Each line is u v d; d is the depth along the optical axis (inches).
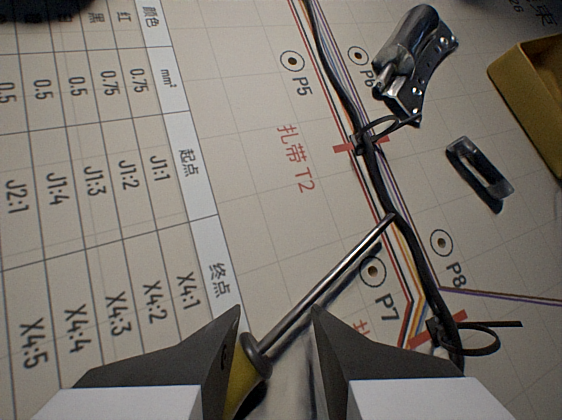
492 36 10.07
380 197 6.63
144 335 4.55
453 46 8.90
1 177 4.68
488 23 10.26
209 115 6.07
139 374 2.44
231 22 7.02
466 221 7.12
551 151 8.36
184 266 5.03
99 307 4.50
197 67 6.36
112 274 4.69
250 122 6.29
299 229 5.83
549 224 7.90
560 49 9.50
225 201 5.59
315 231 5.92
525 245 7.41
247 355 3.86
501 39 10.17
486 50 9.70
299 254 5.67
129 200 5.11
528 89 8.31
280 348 5.04
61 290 4.44
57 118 5.21
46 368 4.11
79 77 5.55
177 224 5.21
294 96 6.85
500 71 8.83
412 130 7.58
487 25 10.20
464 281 6.55
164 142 5.62
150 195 5.24
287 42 7.32
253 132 6.24
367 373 2.49
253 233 5.55
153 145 5.54
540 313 6.86
